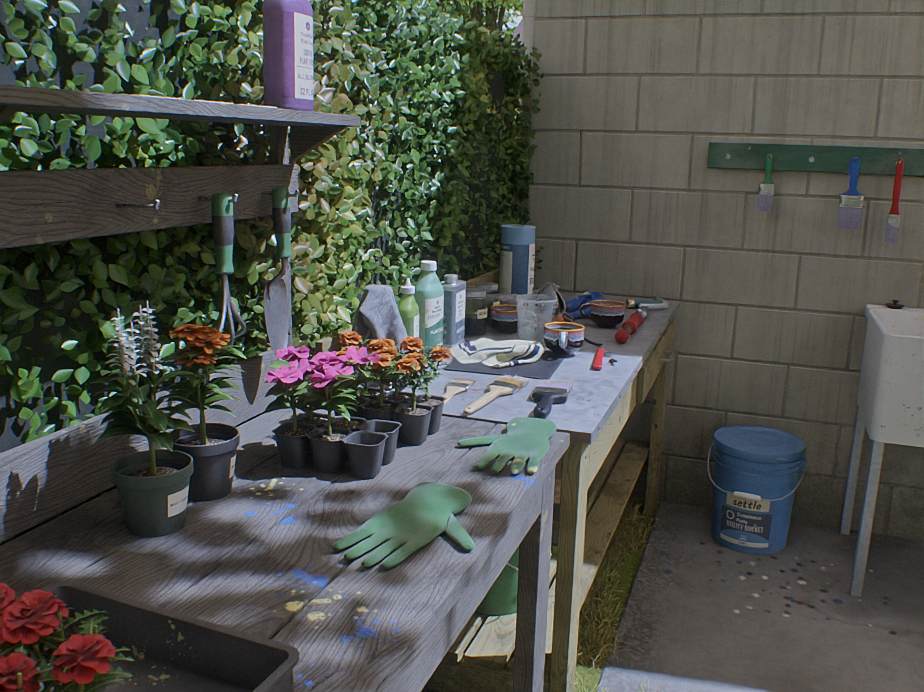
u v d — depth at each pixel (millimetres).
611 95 3051
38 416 1138
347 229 1886
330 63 1715
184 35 1370
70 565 983
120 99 946
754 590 2619
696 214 3033
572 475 1642
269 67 1359
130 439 1238
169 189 1236
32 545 1028
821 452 3048
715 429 3167
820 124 2830
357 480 1266
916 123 2727
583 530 1737
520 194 3182
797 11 2782
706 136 2967
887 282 2857
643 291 3156
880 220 2825
